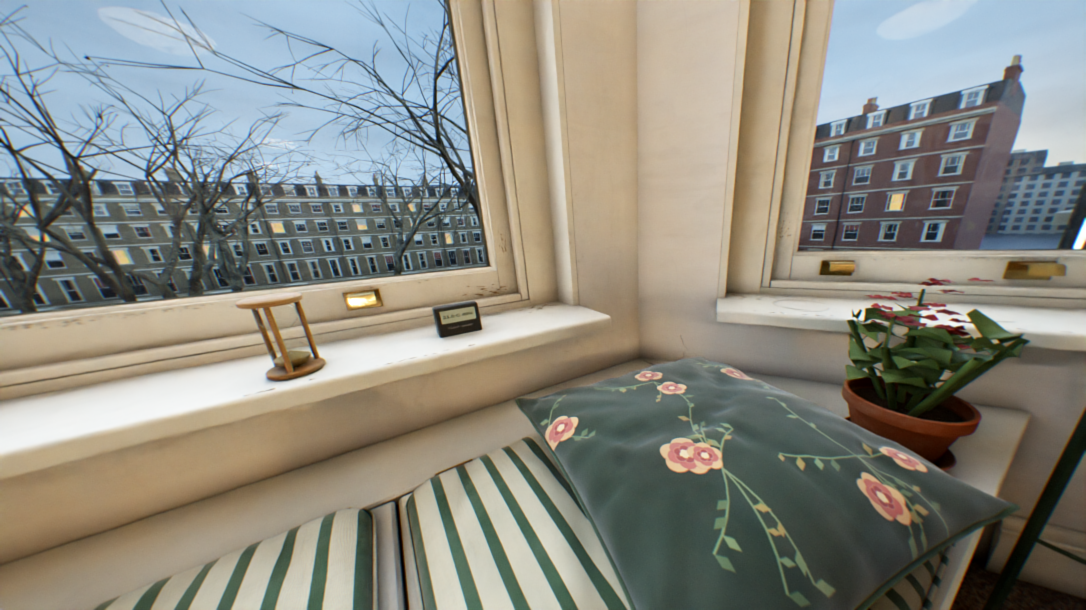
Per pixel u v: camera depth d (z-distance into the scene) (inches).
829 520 8.88
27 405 12.88
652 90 22.83
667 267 26.30
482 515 12.40
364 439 19.06
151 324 15.77
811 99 21.80
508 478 14.14
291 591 10.14
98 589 11.75
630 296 27.66
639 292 28.02
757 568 8.00
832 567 8.09
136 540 13.63
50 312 14.40
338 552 11.44
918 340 16.24
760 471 10.13
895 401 15.76
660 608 7.55
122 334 15.36
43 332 14.15
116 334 15.26
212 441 15.46
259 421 16.23
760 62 21.64
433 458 17.76
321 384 13.88
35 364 14.24
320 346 18.27
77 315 14.61
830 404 21.13
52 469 13.06
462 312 19.15
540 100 22.13
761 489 9.62
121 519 14.45
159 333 15.98
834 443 11.19
